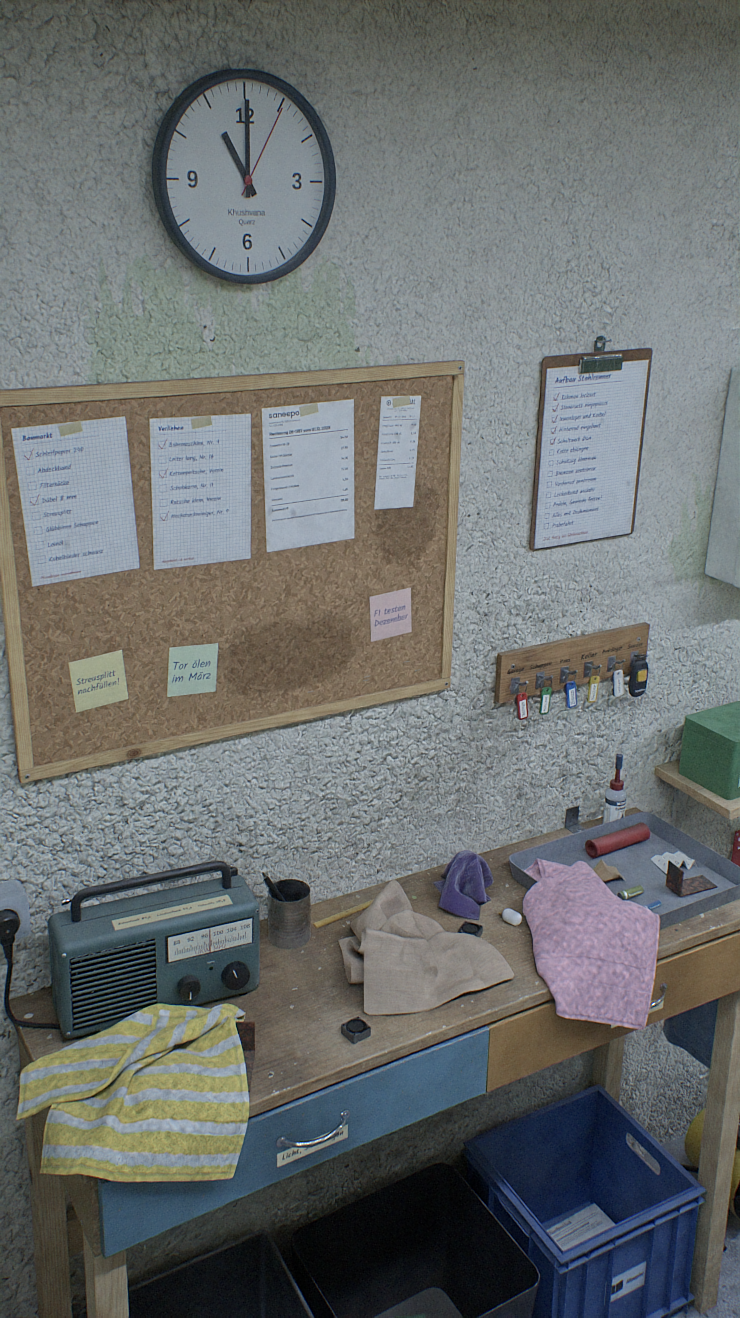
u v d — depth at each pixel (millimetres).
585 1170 2655
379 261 1785
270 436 1768
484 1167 2397
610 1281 2303
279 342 1747
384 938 1875
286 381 1749
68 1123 1628
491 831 2270
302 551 1857
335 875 2115
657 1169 2791
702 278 2099
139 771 1855
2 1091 1914
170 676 1811
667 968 2036
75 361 1612
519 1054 1916
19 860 1802
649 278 2045
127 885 1776
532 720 2235
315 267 1738
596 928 1967
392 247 1789
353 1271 2376
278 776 1987
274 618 1870
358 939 1999
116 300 1614
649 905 2097
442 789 2176
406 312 1834
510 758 2237
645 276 2039
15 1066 1913
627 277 2017
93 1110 1649
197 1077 1674
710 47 1959
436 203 1804
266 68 1620
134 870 1906
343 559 1898
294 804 2023
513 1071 1921
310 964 1948
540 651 2163
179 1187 1649
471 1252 2390
